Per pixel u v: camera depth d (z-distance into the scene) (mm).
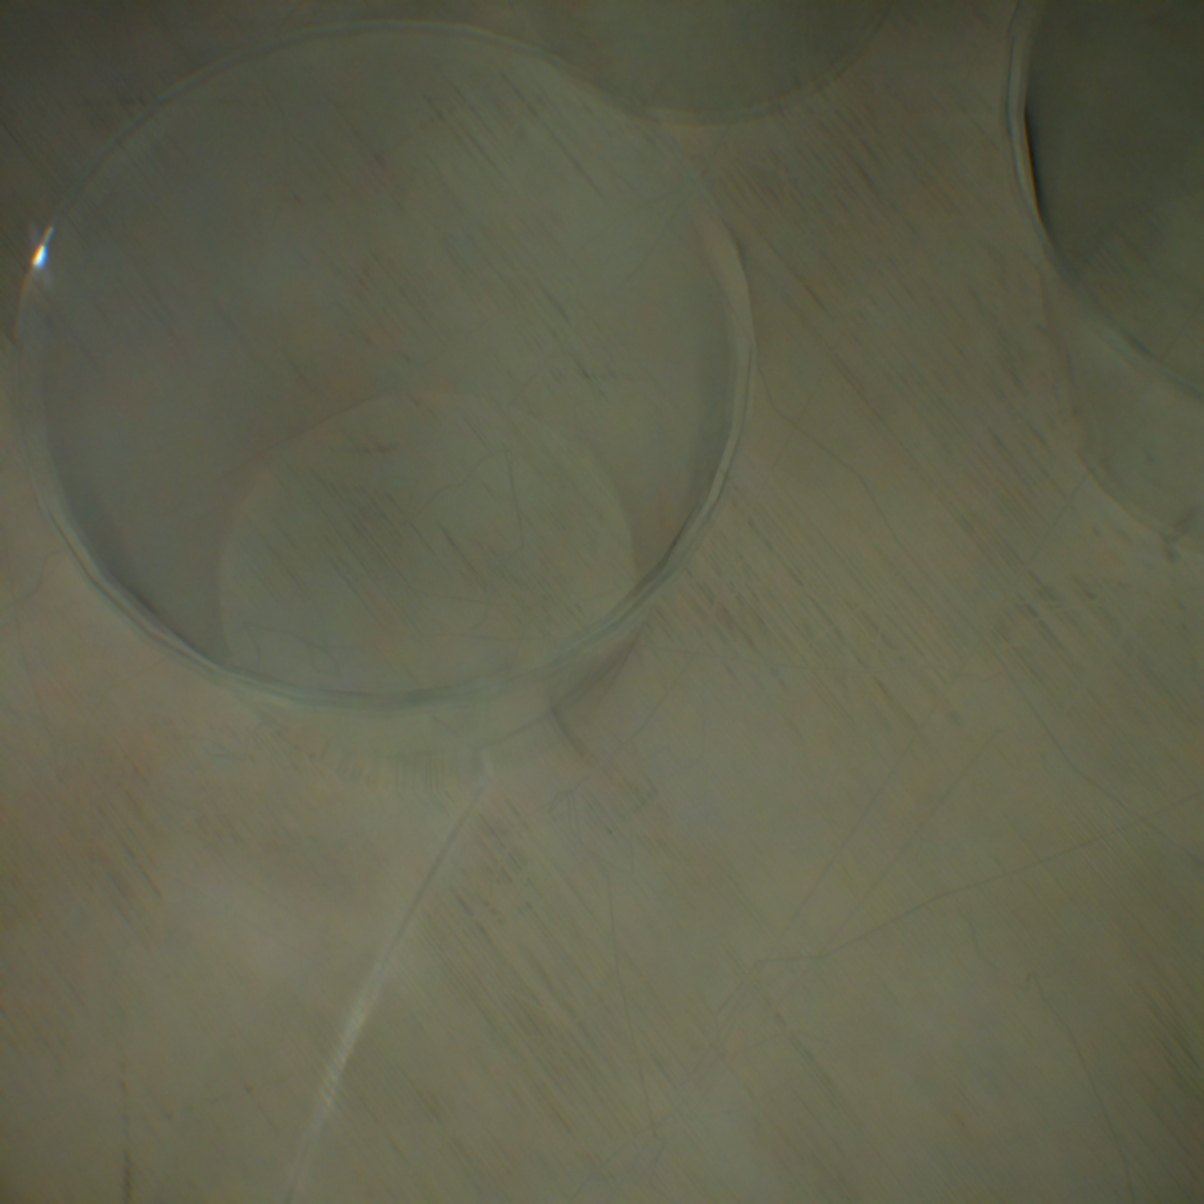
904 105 457
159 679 433
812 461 441
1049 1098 414
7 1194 413
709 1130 414
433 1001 420
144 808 428
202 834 427
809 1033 417
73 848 427
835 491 440
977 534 438
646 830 426
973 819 426
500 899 423
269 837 427
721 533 438
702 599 435
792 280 449
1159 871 423
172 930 423
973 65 459
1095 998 418
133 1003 420
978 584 435
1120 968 419
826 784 427
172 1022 419
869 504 439
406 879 425
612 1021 418
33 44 462
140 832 427
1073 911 422
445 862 425
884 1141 413
